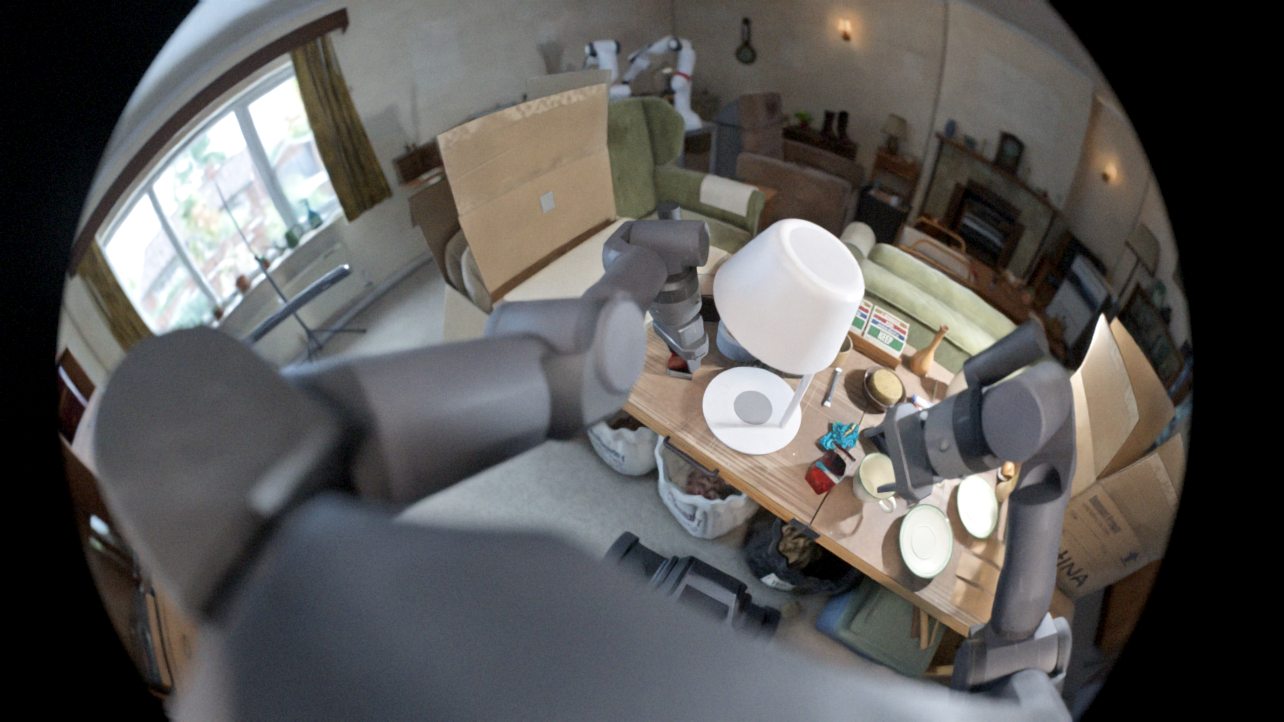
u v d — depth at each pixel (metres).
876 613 0.686
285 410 0.082
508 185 0.791
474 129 0.607
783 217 2.040
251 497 0.056
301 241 1.639
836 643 0.849
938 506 0.458
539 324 0.266
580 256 0.959
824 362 0.391
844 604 0.762
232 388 0.070
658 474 1.348
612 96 1.717
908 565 0.397
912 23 1.162
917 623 0.615
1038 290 1.588
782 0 1.821
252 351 0.084
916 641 0.589
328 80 1.045
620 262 0.383
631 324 0.274
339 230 1.854
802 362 0.381
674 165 3.346
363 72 1.275
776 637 0.913
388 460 0.130
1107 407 0.161
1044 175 1.017
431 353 0.174
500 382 0.196
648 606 0.061
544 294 0.867
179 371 0.052
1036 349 0.142
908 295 0.722
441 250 1.164
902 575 0.404
